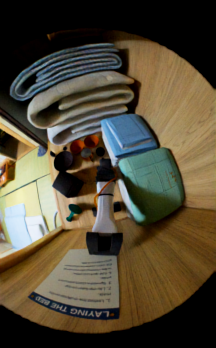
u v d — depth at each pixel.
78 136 0.658
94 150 0.668
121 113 0.520
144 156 0.319
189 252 0.062
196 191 0.192
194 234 0.095
